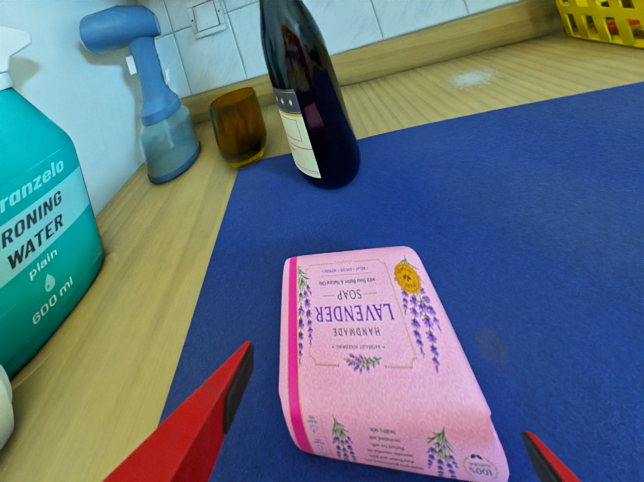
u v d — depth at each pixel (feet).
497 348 0.354
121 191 1.141
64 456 0.409
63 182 0.711
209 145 1.268
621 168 0.515
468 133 0.743
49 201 0.668
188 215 0.841
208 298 0.556
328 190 0.724
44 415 0.468
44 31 1.053
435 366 0.301
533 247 0.445
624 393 0.292
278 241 0.627
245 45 1.551
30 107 0.725
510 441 0.289
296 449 0.333
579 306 0.364
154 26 1.202
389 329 0.345
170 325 0.539
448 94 0.975
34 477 0.398
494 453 0.256
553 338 0.346
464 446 0.262
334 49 1.418
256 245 0.638
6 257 0.577
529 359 0.337
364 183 0.703
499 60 1.078
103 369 0.505
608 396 0.294
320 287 0.422
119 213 0.987
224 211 0.801
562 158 0.576
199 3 1.585
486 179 0.592
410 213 0.578
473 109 0.847
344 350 0.343
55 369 0.536
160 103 1.150
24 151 0.660
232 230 0.708
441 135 0.773
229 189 0.894
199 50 1.633
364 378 0.314
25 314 0.577
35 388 0.515
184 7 1.646
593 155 0.559
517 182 0.561
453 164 0.661
